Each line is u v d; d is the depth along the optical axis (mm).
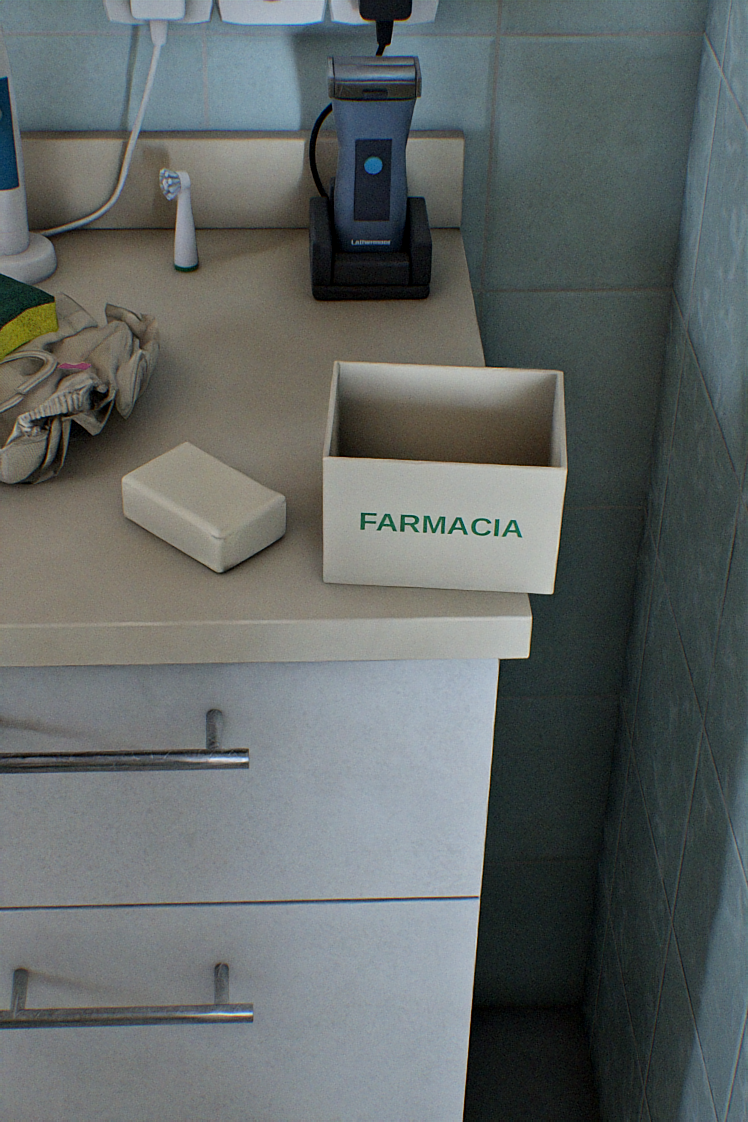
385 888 1303
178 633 1131
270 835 1269
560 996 2024
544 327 1563
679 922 1552
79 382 1213
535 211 1503
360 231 1392
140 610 1134
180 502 1163
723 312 1381
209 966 1337
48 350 1261
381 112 1339
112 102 1433
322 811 1259
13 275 1403
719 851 1415
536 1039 1998
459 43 1422
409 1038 1391
